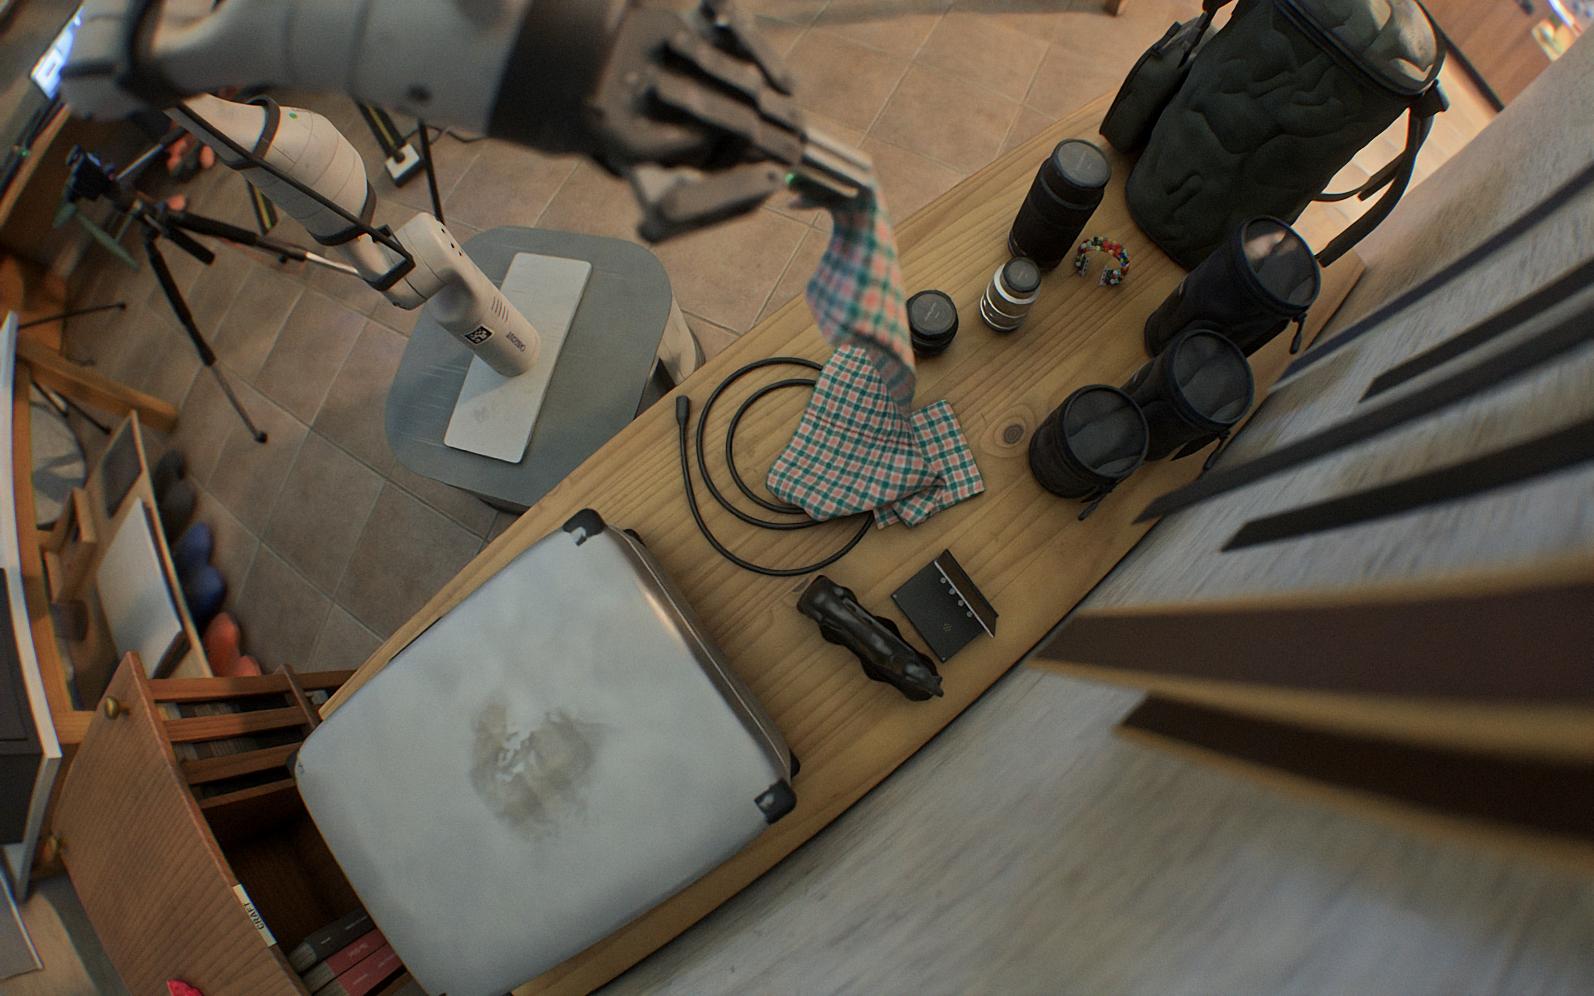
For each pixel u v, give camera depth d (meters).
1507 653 0.058
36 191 0.911
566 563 0.477
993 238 0.674
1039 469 0.604
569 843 0.442
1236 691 0.122
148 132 1.234
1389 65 0.285
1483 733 0.054
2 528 0.488
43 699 0.473
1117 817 0.262
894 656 0.524
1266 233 0.455
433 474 0.903
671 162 0.214
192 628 0.990
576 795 0.448
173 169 1.307
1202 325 0.540
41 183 0.916
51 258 1.216
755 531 0.622
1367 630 0.097
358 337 1.268
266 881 0.577
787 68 0.232
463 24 0.142
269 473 1.217
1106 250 0.613
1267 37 0.366
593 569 0.476
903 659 0.511
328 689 0.788
